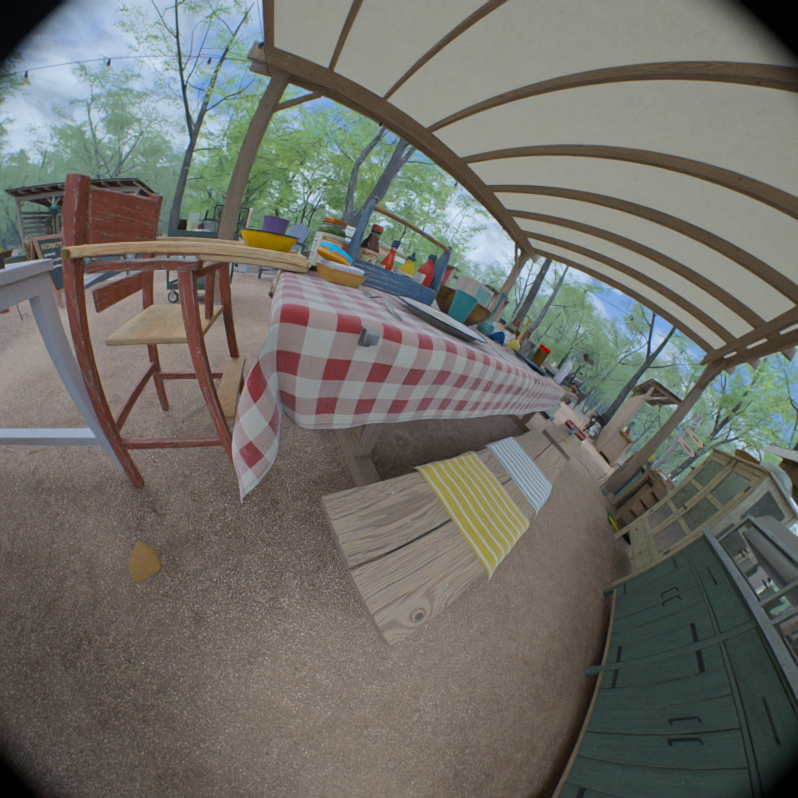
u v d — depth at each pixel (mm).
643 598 398
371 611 219
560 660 377
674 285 831
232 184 767
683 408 1123
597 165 497
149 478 402
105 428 208
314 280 357
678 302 891
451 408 431
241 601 345
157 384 520
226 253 232
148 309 304
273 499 661
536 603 646
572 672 310
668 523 694
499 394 507
